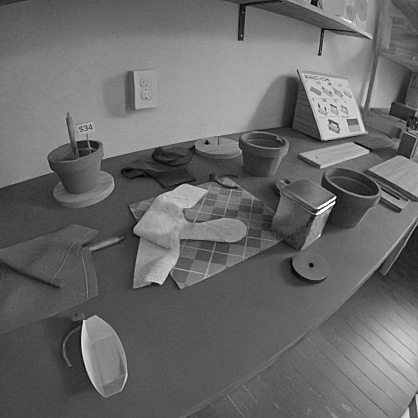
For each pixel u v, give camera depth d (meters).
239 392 0.877
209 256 0.404
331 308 0.323
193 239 0.431
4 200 0.510
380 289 1.331
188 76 0.750
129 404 0.207
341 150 0.851
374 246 0.435
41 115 0.561
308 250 0.427
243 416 0.784
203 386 0.234
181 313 0.316
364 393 0.810
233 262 0.395
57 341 0.256
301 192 0.406
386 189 0.632
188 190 0.568
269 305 0.331
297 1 0.576
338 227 0.484
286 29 0.835
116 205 0.517
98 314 0.301
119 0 0.504
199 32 0.681
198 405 0.215
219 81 0.820
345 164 0.771
